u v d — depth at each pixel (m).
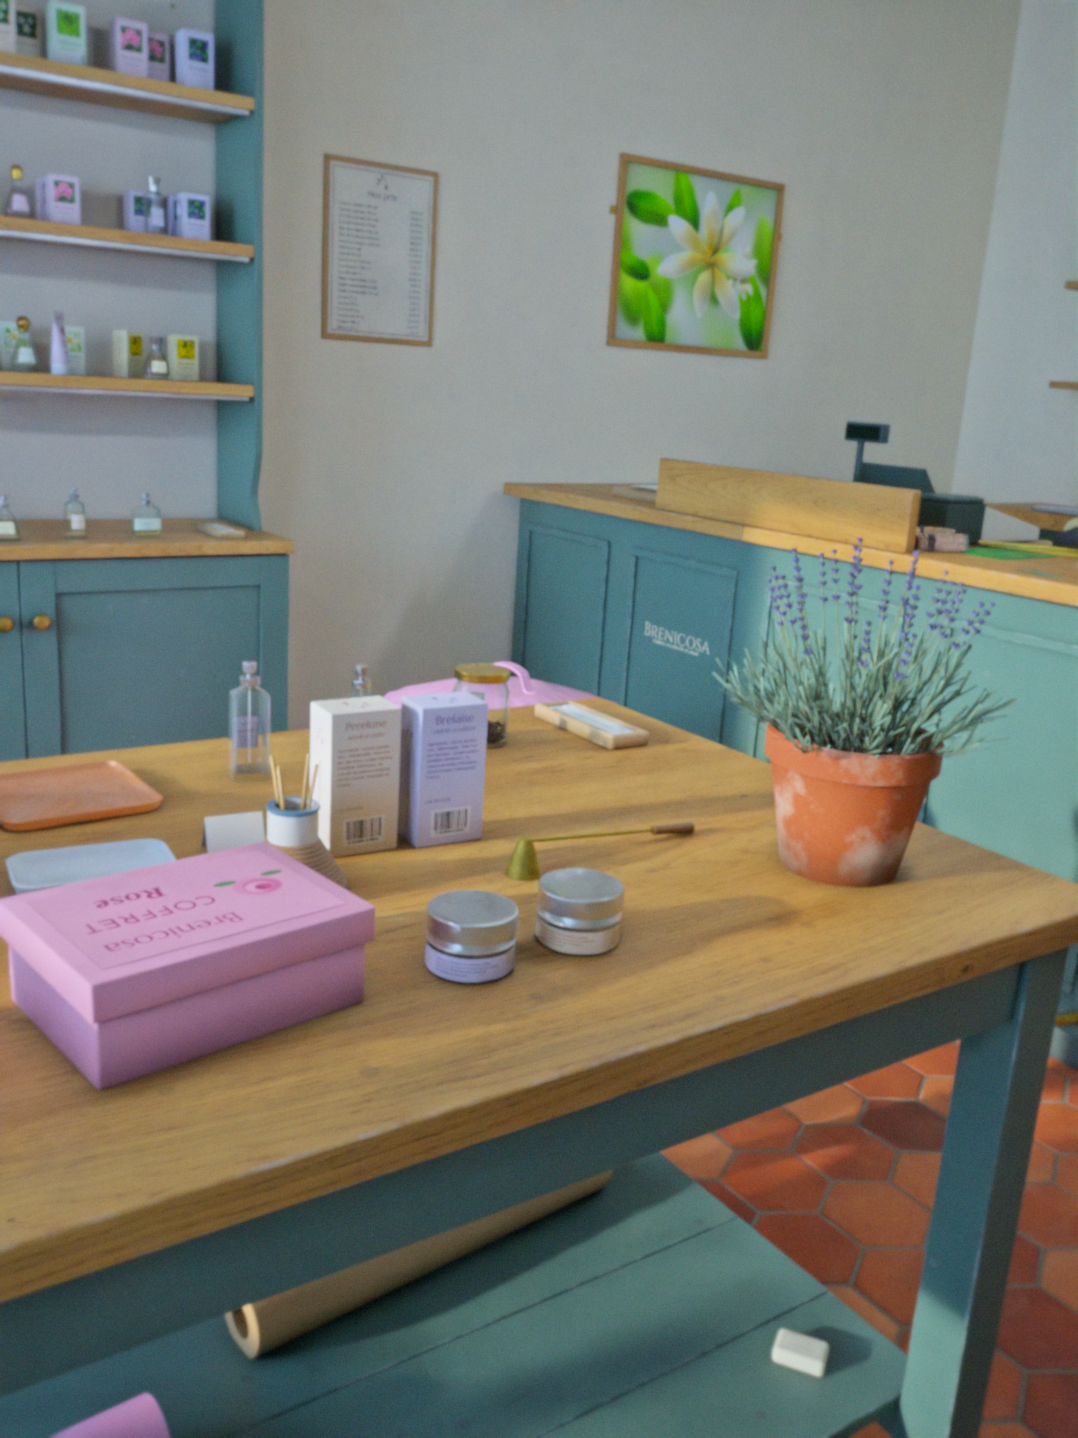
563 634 3.568
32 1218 0.634
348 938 0.844
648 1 3.585
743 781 1.429
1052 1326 1.715
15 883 0.993
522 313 3.606
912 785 1.102
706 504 2.978
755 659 2.934
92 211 2.884
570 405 3.776
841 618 2.703
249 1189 0.685
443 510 3.620
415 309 3.407
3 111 2.735
